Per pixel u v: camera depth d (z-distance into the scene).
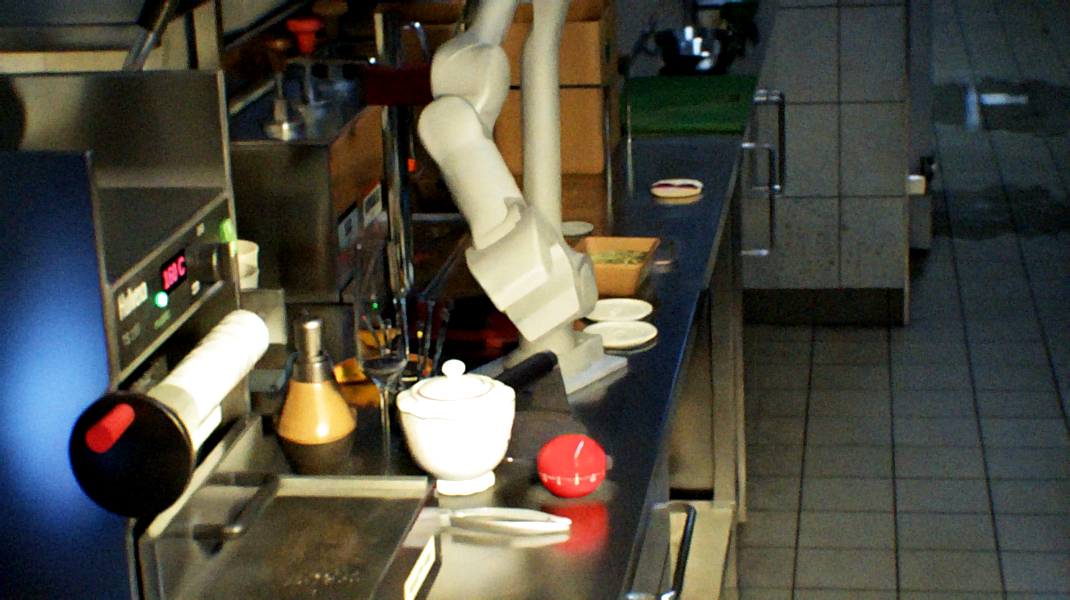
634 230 3.166
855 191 5.649
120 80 1.860
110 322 1.577
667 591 2.502
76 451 1.569
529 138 2.441
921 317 5.791
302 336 2.172
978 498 4.516
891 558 4.233
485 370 2.515
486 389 2.151
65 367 1.583
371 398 2.469
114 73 1.860
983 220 6.769
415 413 2.124
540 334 2.112
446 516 2.068
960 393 5.172
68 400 1.591
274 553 1.772
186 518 1.706
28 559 1.633
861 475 4.677
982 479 4.621
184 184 1.878
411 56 3.530
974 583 4.100
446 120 2.192
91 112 1.873
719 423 3.892
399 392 2.371
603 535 2.040
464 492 2.158
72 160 1.537
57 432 1.599
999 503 4.484
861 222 5.670
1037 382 5.225
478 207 2.145
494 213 2.134
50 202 1.549
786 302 5.760
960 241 6.536
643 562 2.231
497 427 2.133
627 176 3.513
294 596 1.685
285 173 2.817
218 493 1.790
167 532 1.659
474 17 2.284
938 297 5.967
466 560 1.997
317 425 2.179
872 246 5.683
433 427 2.117
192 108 1.857
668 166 3.571
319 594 1.687
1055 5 10.916
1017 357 5.420
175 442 1.554
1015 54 9.606
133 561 1.626
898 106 5.569
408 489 1.900
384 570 1.728
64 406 1.592
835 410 5.096
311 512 1.857
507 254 2.083
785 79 5.595
